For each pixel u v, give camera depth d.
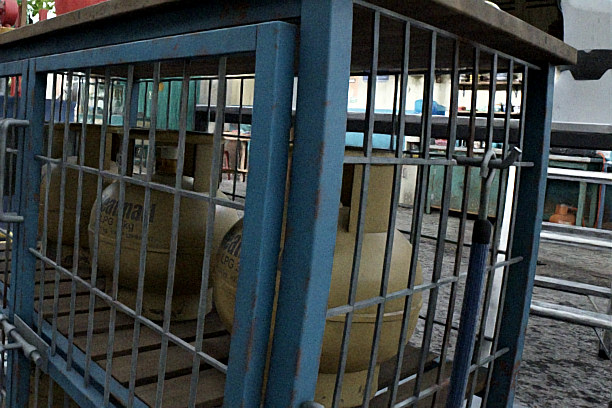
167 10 0.536
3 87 2.651
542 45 0.528
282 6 0.405
